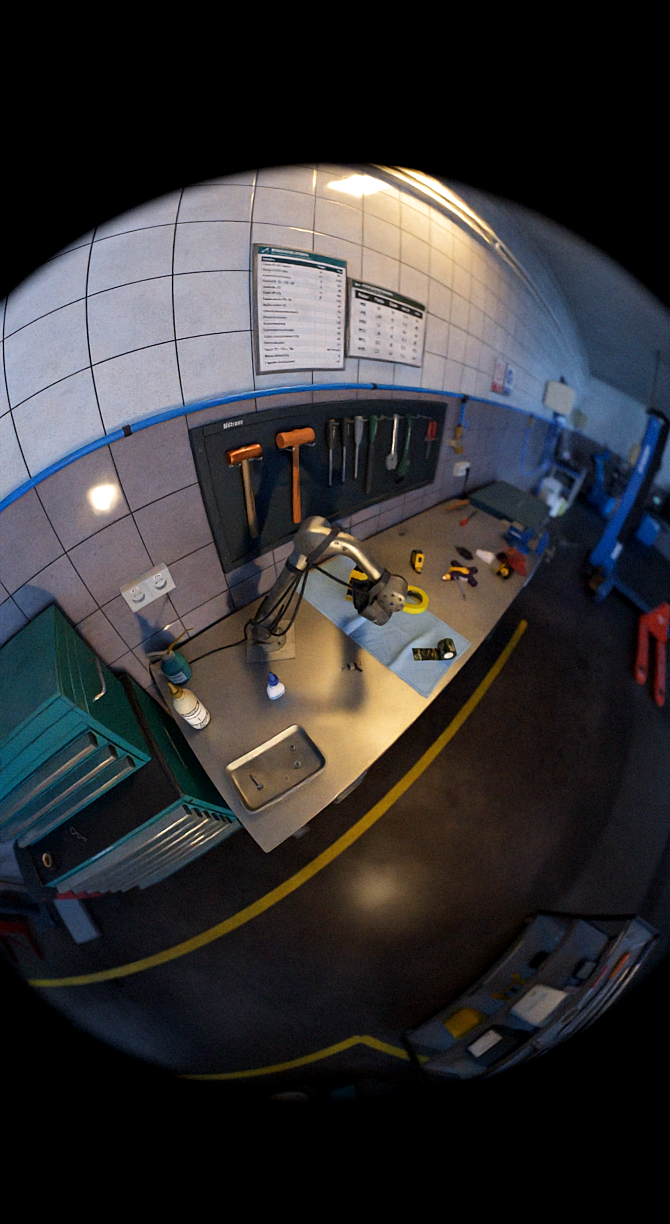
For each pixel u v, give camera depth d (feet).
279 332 1.546
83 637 2.101
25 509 1.129
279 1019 1.599
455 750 5.118
